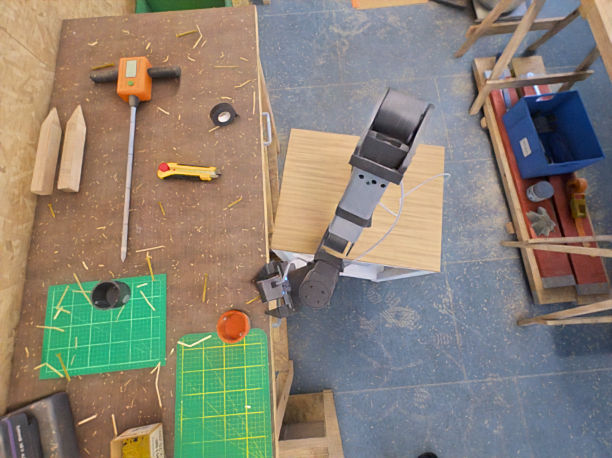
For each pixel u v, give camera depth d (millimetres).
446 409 1339
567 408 1335
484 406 1340
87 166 766
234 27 867
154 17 878
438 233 760
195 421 622
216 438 614
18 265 693
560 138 1496
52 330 668
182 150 774
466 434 1315
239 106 804
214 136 783
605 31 888
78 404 634
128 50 851
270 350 657
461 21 1849
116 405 633
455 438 1311
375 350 1400
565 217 1443
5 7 713
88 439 619
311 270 537
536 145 1374
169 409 631
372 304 1450
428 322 1428
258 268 700
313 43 1820
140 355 654
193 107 805
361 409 1342
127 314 675
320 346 1406
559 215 1446
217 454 607
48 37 832
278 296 532
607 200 1565
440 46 1806
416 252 749
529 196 1453
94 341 662
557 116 1539
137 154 773
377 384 1365
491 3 1771
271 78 1762
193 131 787
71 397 638
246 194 744
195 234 721
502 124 1566
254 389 635
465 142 1652
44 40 818
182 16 878
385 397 1352
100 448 615
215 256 707
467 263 1493
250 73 829
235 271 699
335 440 895
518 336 1409
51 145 717
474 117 1689
